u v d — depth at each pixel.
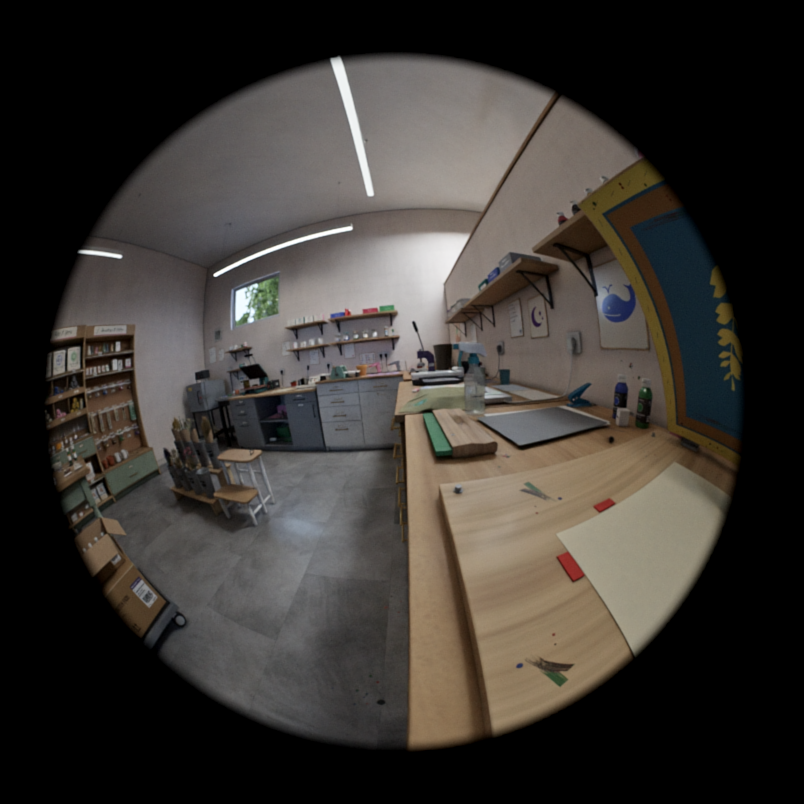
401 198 2.271
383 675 0.320
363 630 0.551
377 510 1.462
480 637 0.066
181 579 0.500
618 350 0.422
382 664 0.376
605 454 0.227
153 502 1.073
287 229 2.594
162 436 2.022
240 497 1.180
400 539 1.154
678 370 0.116
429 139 1.055
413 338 2.983
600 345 0.502
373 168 1.568
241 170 0.941
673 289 0.068
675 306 0.078
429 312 2.905
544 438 0.357
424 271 2.786
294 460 2.385
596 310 0.486
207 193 0.991
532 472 0.241
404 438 0.719
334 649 0.434
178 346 2.399
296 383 3.077
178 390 2.453
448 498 0.222
